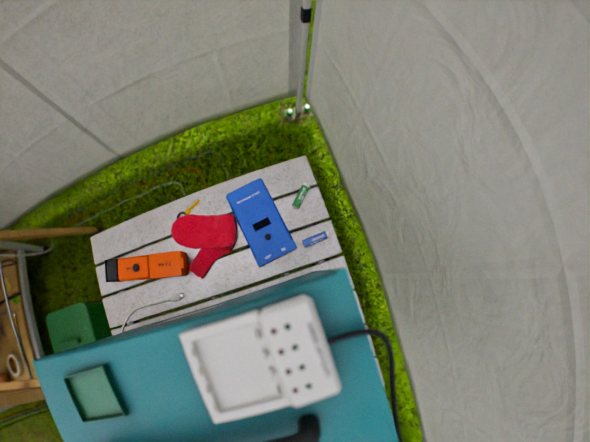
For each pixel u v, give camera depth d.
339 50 0.523
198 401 0.180
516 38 0.146
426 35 0.262
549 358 0.208
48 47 0.335
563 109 0.135
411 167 0.451
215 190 0.448
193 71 0.646
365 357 0.186
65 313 0.638
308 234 0.437
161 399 0.179
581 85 0.107
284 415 0.179
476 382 0.388
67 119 0.569
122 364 0.183
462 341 0.423
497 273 0.302
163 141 1.003
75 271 0.937
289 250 0.416
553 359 0.201
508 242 0.269
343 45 0.494
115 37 0.420
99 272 0.426
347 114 0.639
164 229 0.438
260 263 0.413
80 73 0.457
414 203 0.489
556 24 0.099
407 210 0.527
